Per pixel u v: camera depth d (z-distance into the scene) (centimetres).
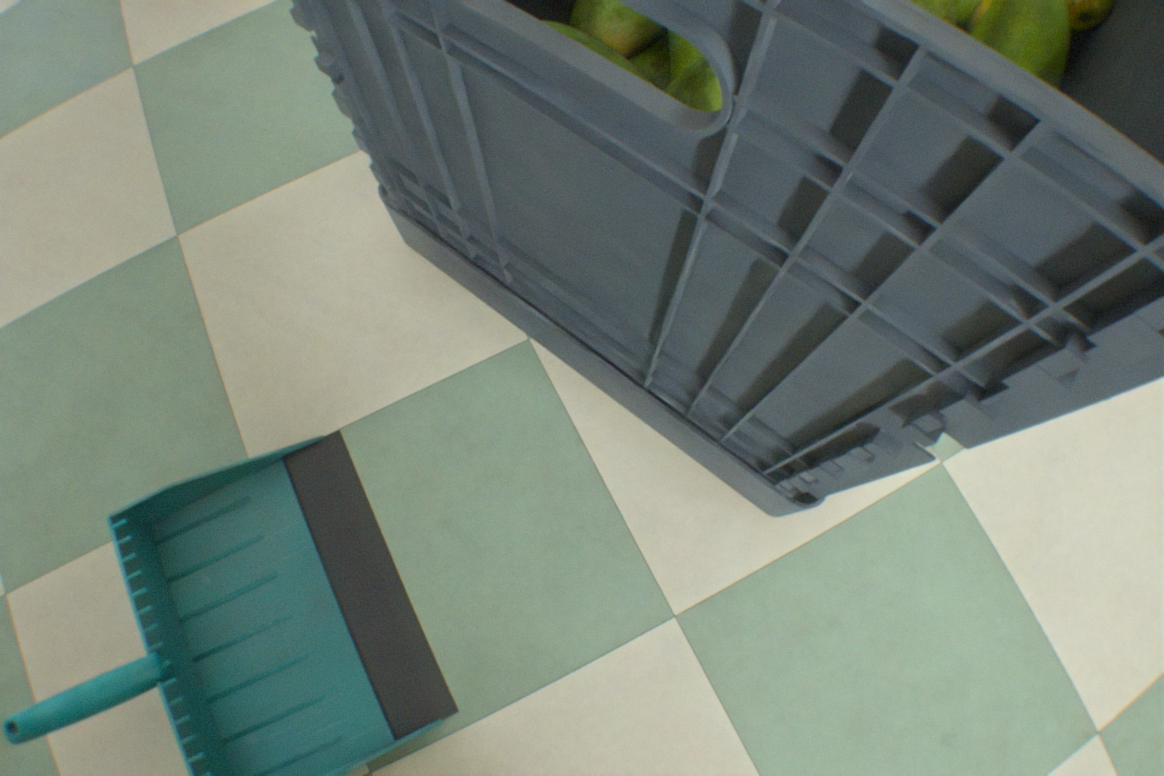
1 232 52.7
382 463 45.8
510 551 43.8
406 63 25.7
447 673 41.4
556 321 40.8
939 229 14.2
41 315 49.9
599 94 19.6
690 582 43.0
